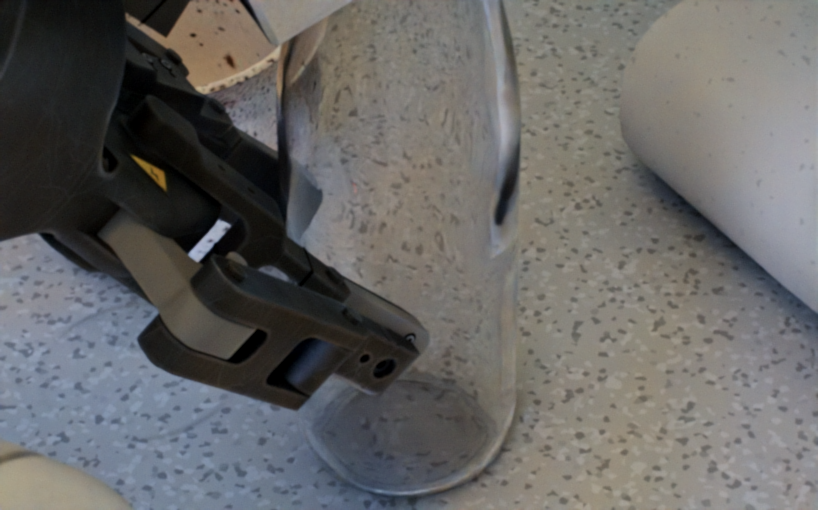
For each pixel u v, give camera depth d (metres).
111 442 0.612
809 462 0.602
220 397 0.625
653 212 0.687
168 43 0.695
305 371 0.493
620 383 0.627
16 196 0.447
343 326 0.486
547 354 0.637
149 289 0.459
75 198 0.455
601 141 0.715
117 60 0.453
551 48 0.757
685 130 0.649
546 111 0.729
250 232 0.495
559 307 0.653
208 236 0.638
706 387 0.625
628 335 0.643
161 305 0.457
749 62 0.641
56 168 0.448
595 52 0.755
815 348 0.637
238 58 0.692
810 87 0.630
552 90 0.738
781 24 0.651
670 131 0.655
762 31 0.649
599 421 0.615
